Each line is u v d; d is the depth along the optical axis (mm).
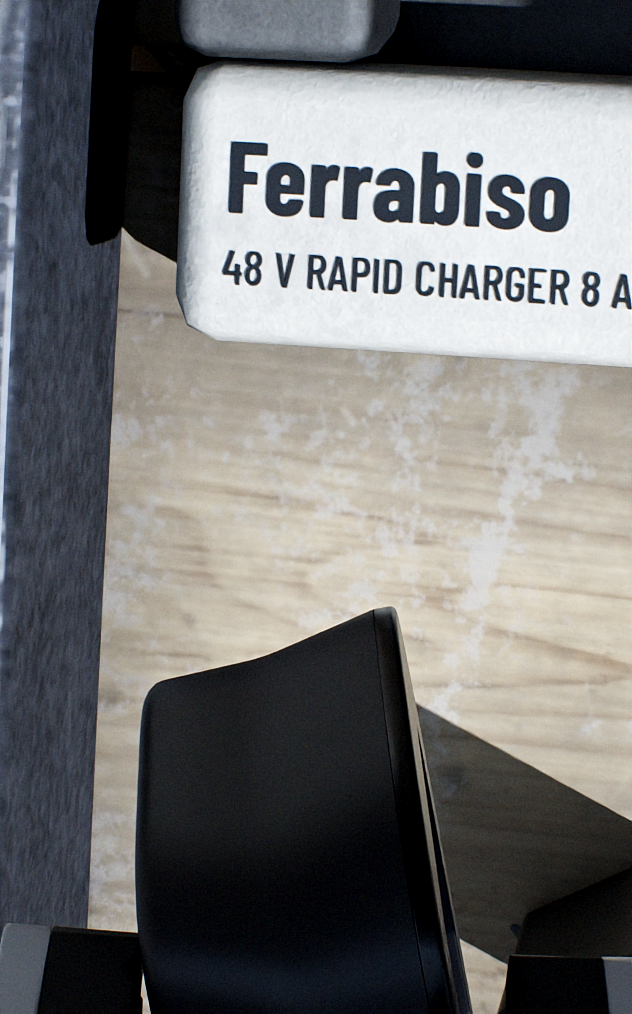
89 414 537
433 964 258
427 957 258
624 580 550
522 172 478
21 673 502
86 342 529
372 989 258
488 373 547
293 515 558
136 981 277
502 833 562
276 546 560
